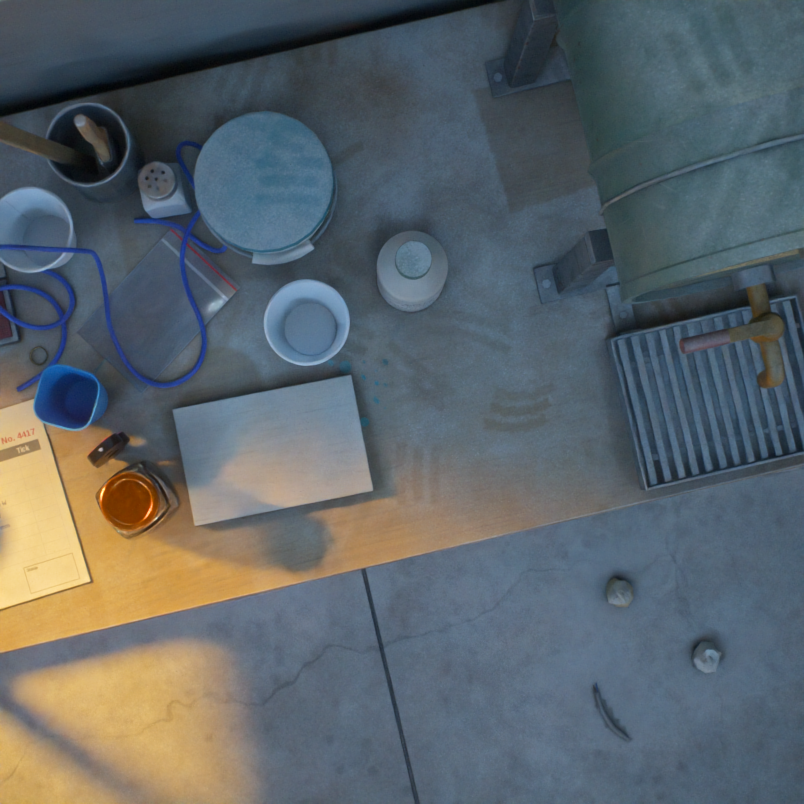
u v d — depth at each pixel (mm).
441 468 1595
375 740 2442
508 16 1609
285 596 2449
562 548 2451
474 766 2441
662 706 2443
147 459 1595
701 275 1265
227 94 1606
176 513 1594
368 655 2446
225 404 1582
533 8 1335
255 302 1600
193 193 1603
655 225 1165
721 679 2445
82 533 1593
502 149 1605
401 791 2440
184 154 1605
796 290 1600
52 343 1599
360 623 2448
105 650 2447
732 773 2440
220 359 1598
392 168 1604
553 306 1600
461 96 1606
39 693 2445
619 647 2446
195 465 1580
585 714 2443
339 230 1602
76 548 1590
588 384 1597
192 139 1605
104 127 1516
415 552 1592
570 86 1606
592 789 2440
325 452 1581
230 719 2443
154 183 1507
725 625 2447
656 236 1166
